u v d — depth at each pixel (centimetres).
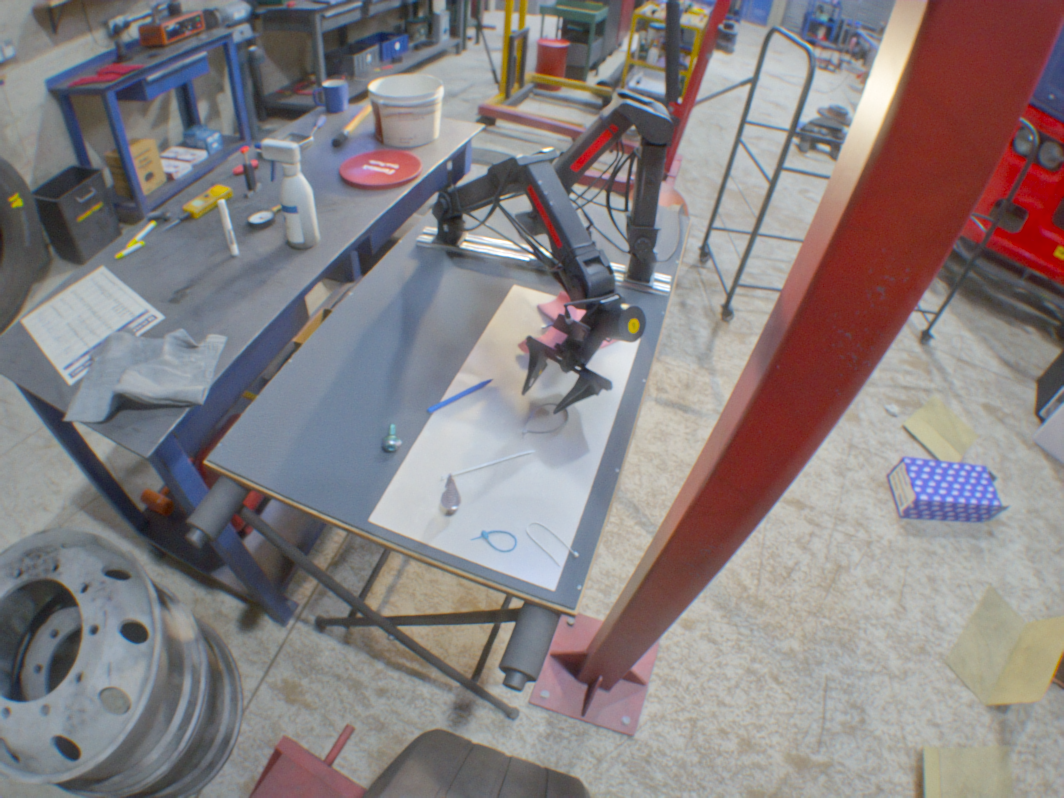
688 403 218.0
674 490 190.4
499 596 160.9
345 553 165.3
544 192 92.1
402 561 165.6
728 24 256.4
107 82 207.0
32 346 91.6
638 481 191.9
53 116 222.5
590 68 512.8
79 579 95.1
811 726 137.1
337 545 166.8
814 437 56.6
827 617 160.6
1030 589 166.5
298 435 93.2
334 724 131.3
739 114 465.7
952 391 238.4
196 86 311.2
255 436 92.2
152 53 231.3
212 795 113.2
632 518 181.9
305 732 128.7
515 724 136.2
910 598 165.1
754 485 65.1
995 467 207.5
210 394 94.0
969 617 159.7
